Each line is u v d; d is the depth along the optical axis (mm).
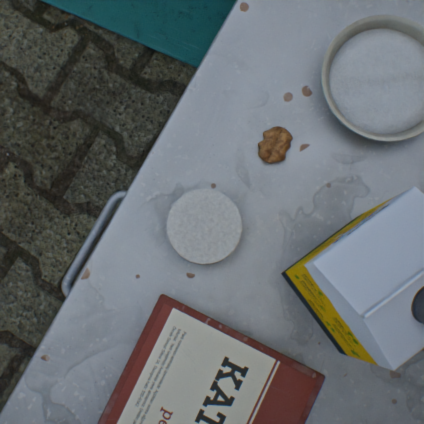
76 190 1704
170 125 855
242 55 866
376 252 598
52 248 1686
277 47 866
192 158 849
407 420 803
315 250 766
